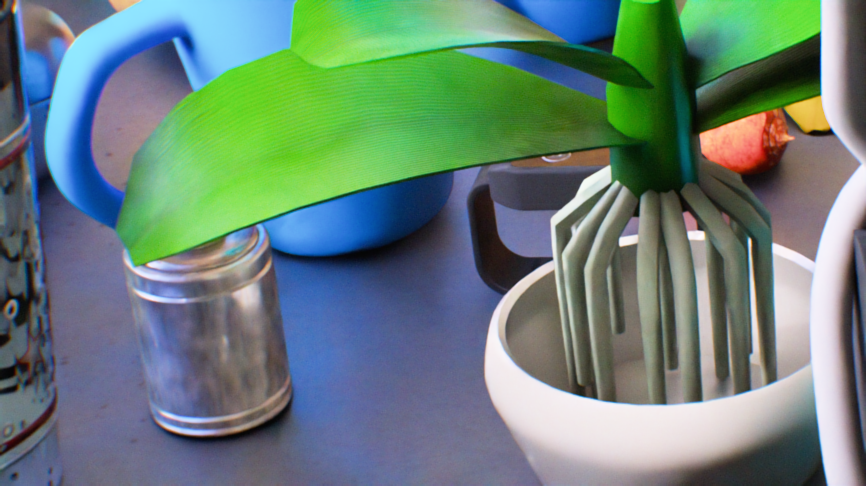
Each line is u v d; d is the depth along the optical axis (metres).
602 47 0.877
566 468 0.592
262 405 0.655
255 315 0.643
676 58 0.570
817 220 0.742
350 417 0.659
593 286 0.584
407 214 0.740
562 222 0.599
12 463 0.581
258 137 0.558
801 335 0.643
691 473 0.580
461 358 0.683
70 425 0.667
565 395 0.583
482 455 0.637
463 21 0.544
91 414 0.671
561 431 0.584
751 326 0.632
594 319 0.589
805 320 0.642
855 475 0.457
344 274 0.734
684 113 0.577
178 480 0.637
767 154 0.760
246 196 0.539
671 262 0.578
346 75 0.573
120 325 0.716
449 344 0.691
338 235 0.735
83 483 0.640
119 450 0.653
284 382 0.661
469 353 0.685
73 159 0.694
